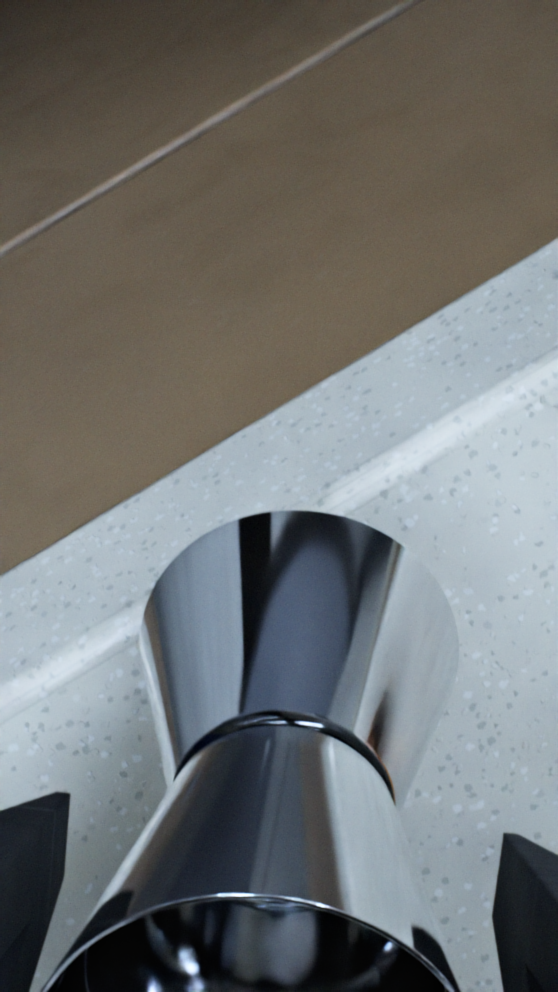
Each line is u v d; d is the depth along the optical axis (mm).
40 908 255
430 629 305
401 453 350
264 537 305
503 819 380
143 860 250
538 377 349
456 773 375
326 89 509
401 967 272
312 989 280
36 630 360
